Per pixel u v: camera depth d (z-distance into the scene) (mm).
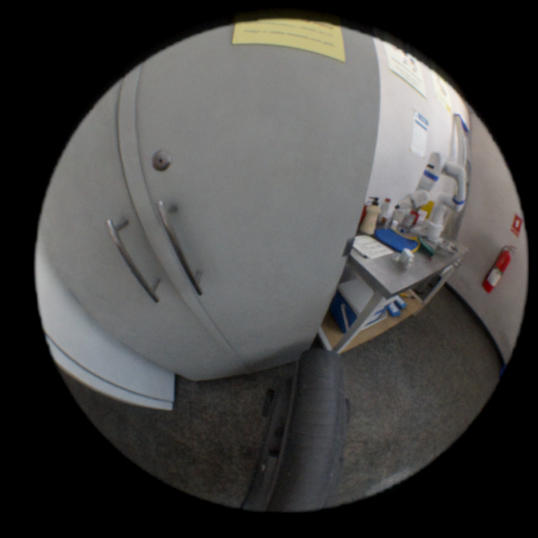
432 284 1391
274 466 253
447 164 341
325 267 349
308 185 213
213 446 439
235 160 164
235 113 124
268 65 85
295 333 557
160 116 93
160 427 434
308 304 437
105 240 152
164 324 317
